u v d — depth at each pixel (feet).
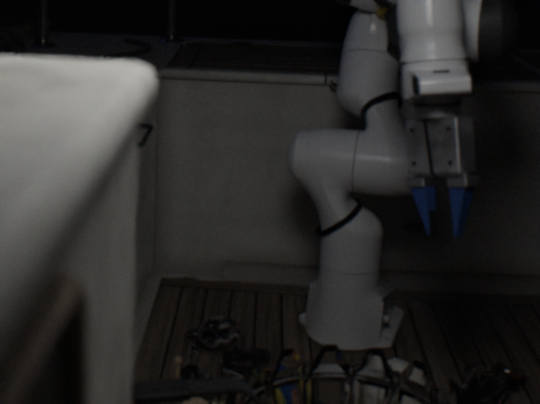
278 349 4.935
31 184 0.941
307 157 4.968
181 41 7.526
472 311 5.365
